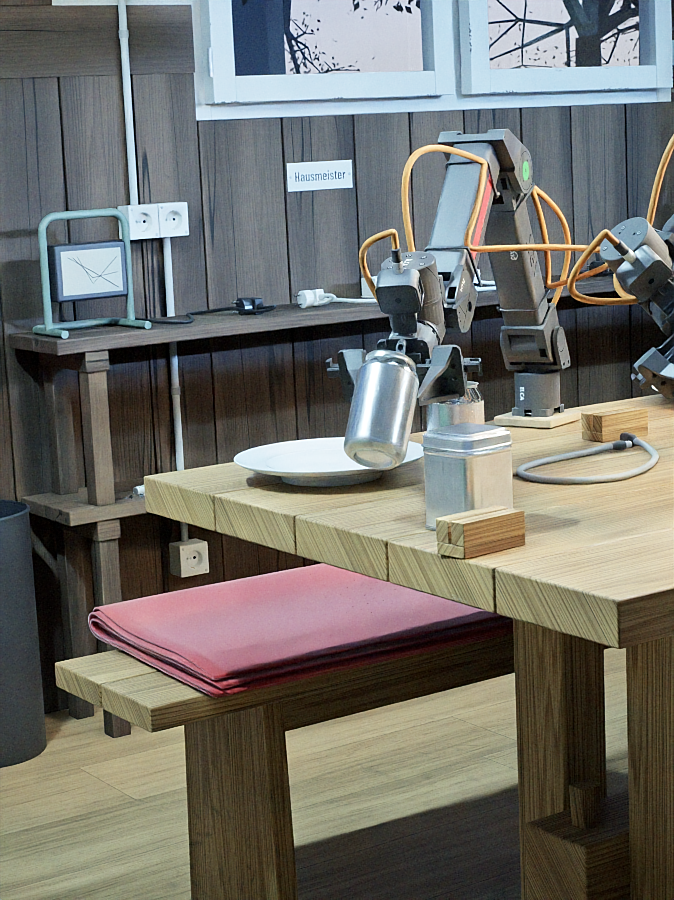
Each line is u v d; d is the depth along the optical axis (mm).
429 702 3842
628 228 2024
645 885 2141
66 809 3320
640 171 4646
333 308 3904
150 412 3941
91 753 3620
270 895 2541
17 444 3779
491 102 4395
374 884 2926
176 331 3667
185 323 3727
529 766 2292
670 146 2050
